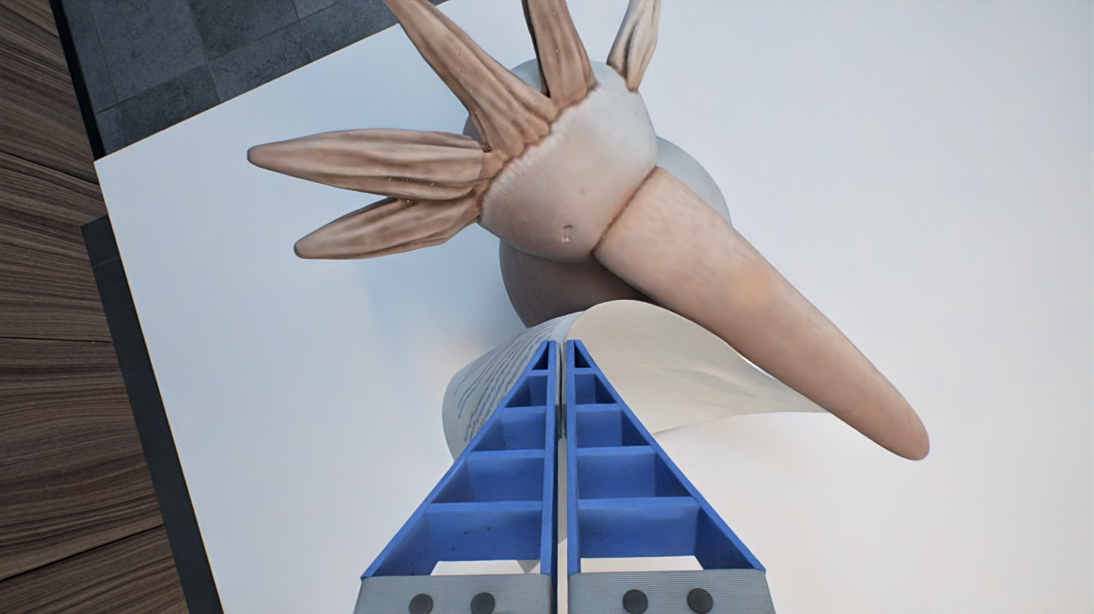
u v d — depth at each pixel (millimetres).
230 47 1556
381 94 515
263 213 520
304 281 509
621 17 493
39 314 1159
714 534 123
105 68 1600
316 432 496
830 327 251
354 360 497
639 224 234
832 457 443
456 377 384
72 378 1175
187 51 1572
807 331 245
